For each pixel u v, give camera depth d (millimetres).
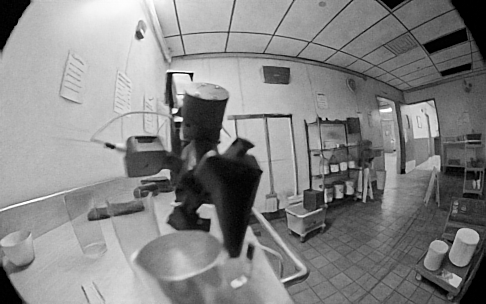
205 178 131
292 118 2293
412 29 759
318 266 1068
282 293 132
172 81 383
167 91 426
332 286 789
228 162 134
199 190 180
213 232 313
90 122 488
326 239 1455
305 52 2125
